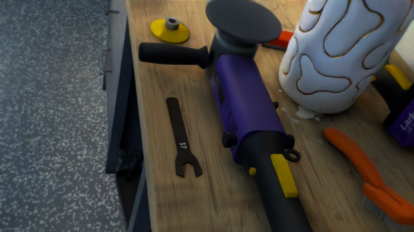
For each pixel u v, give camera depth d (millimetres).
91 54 2127
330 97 700
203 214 535
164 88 688
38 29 2159
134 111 1484
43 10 2282
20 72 1914
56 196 1523
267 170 536
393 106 761
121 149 1613
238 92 608
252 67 660
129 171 1489
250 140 563
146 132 611
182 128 630
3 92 1806
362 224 591
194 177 573
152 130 615
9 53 1983
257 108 590
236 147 580
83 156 1673
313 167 646
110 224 1496
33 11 2254
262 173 538
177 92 690
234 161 598
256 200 573
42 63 1991
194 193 555
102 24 2331
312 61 677
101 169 1650
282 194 509
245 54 672
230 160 612
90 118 1823
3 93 1803
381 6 588
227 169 599
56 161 1626
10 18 2164
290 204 500
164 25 794
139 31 784
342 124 739
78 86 1943
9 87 1835
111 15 1654
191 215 530
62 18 2276
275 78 788
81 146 1705
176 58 679
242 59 667
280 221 492
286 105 738
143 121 634
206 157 605
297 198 512
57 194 1529
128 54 1261
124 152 1737
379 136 741
